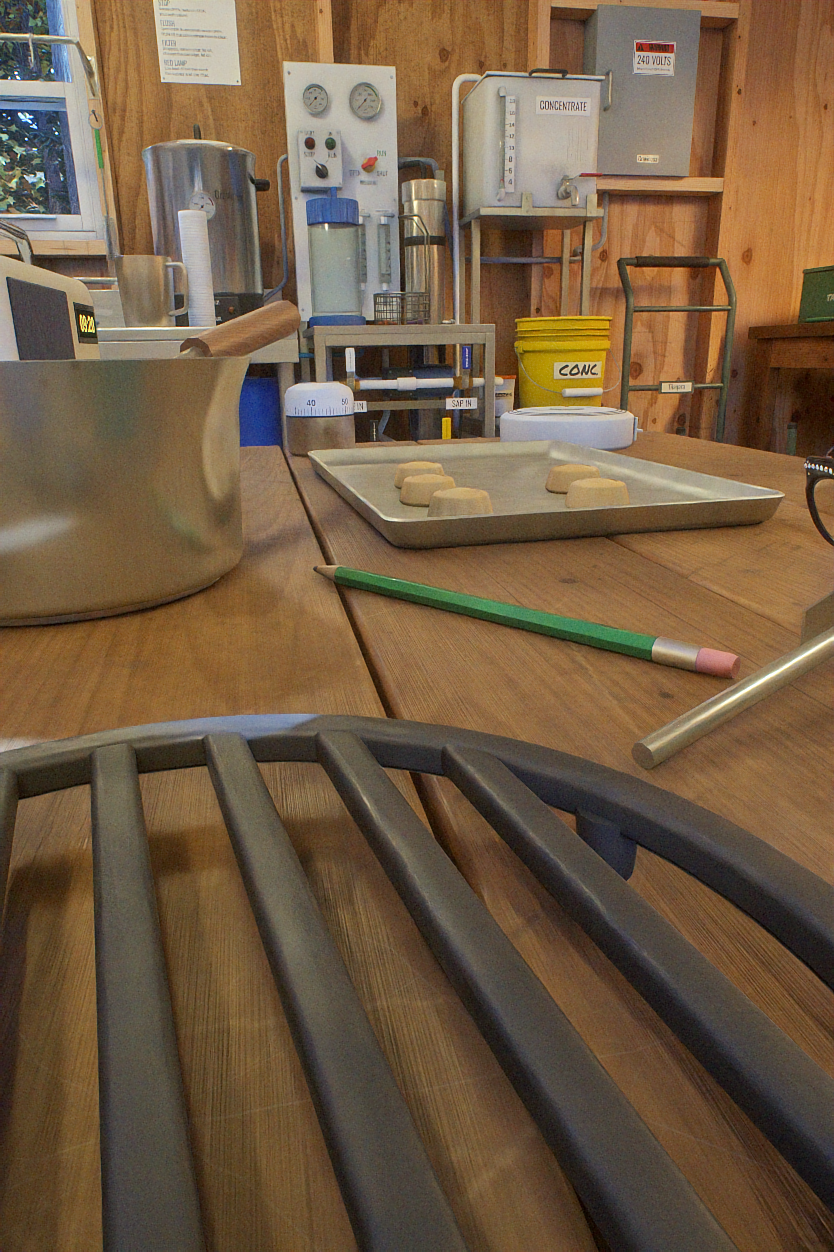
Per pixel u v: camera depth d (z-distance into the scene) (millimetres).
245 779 142
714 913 133
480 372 2703
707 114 2592
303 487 569
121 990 95
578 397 2161
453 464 639
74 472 261
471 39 2399
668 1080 103
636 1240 68
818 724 198
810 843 151
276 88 2341
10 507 258
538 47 2361
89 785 176
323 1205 88
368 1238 68
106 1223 70
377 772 143
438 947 105
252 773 144
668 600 298
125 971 98
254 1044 109
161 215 2056
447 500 414
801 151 2685
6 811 134
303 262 2346
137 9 2221
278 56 2318
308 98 2214
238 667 242
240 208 2076
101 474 265
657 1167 73
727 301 2792
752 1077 83
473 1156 93
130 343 1813
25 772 148
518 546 385
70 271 2382
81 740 156
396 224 2363
